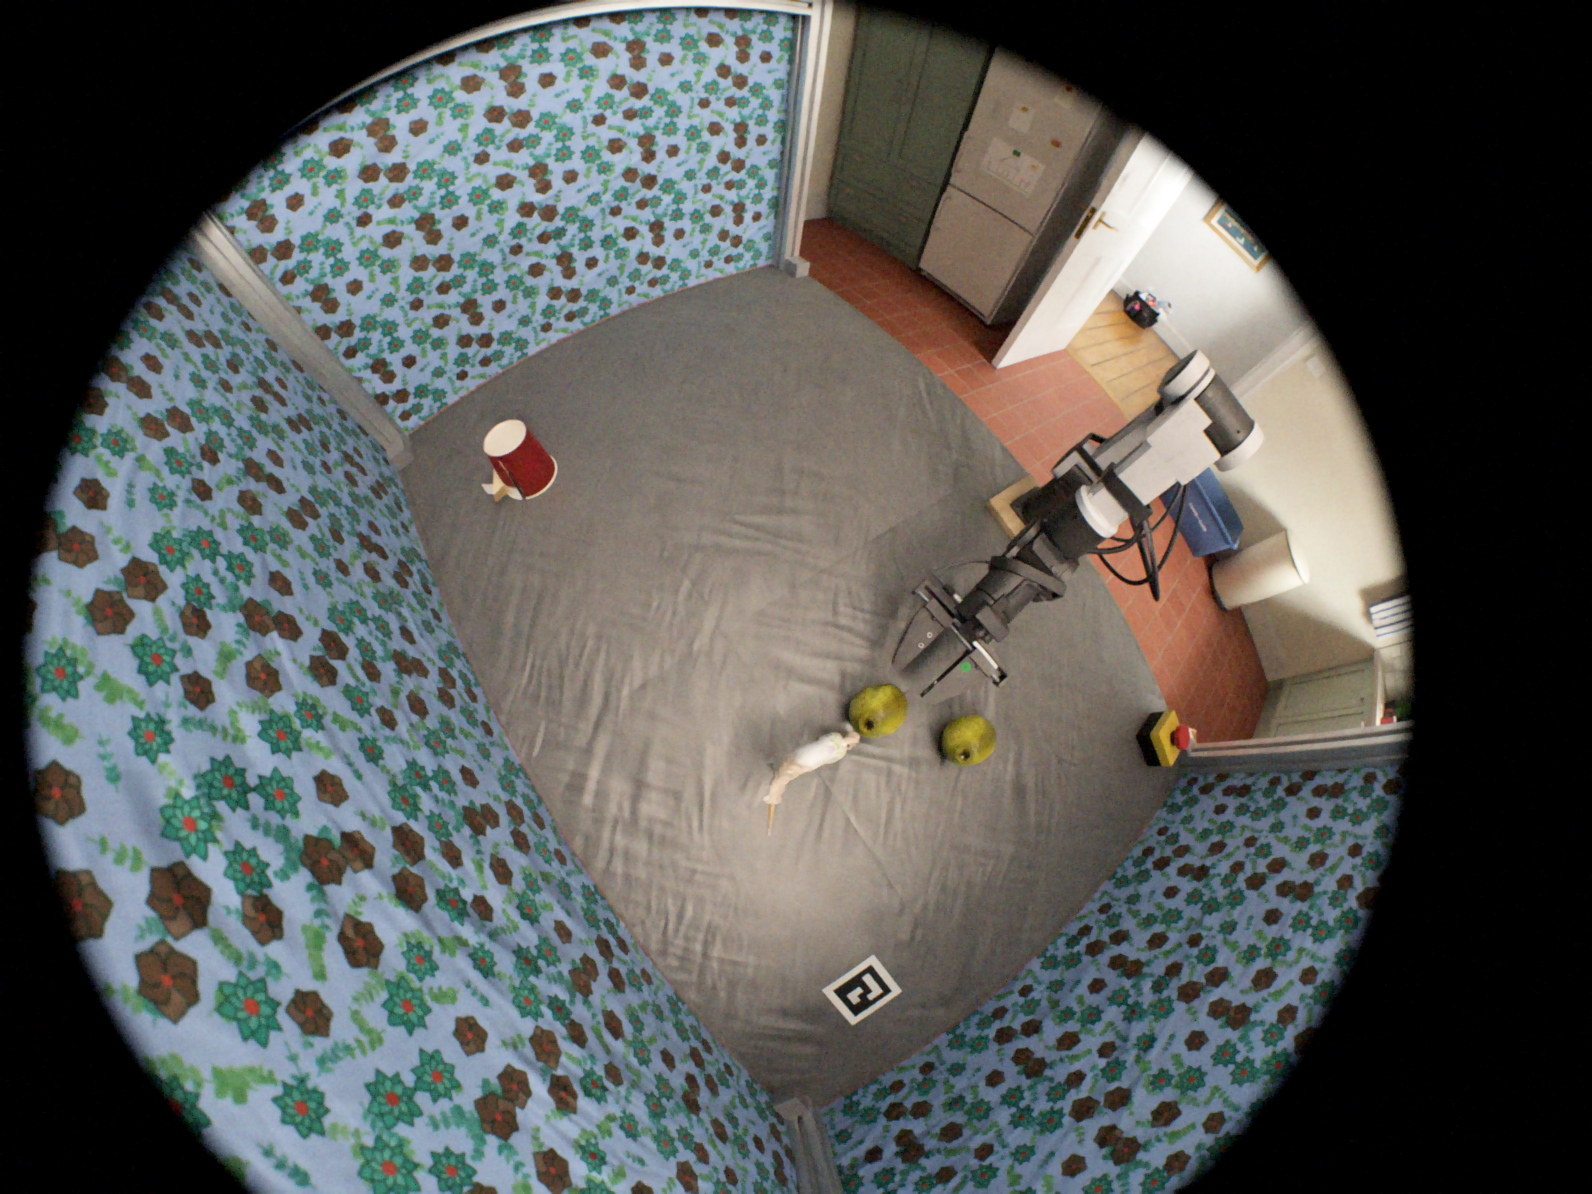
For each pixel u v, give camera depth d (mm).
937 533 551
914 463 570
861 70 608
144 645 88
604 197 384
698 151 351
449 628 512
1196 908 277
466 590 542
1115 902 411
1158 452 208
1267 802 266
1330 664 766
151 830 67
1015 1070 298
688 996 457
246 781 135
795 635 528
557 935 336
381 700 298
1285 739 265
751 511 555
